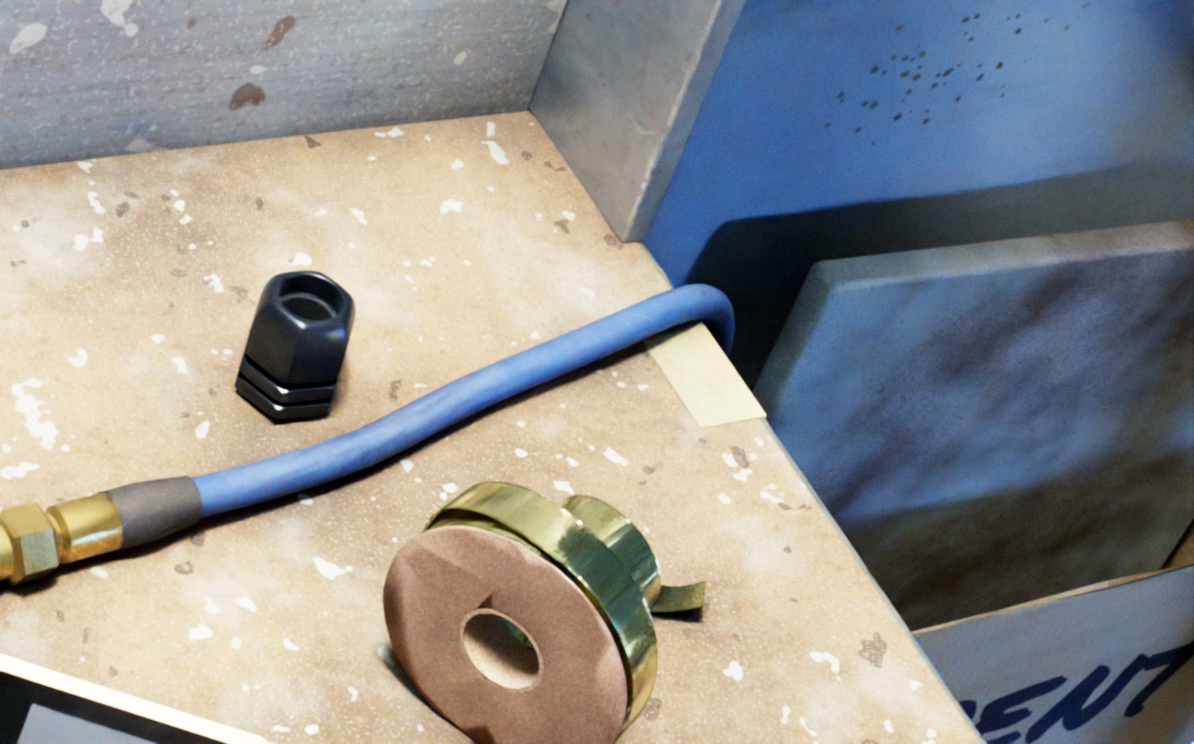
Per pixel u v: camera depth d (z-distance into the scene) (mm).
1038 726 1802
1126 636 1756
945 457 1690
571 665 736
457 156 980
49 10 854
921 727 837
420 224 945
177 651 767
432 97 982
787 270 1586
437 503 845
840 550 886
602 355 906
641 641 731
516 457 872
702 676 825
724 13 899
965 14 1477
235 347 869
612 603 724
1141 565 1956
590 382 910
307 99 949
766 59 1420
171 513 784
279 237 916
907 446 1656
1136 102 1637
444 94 984
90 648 758
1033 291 1585
